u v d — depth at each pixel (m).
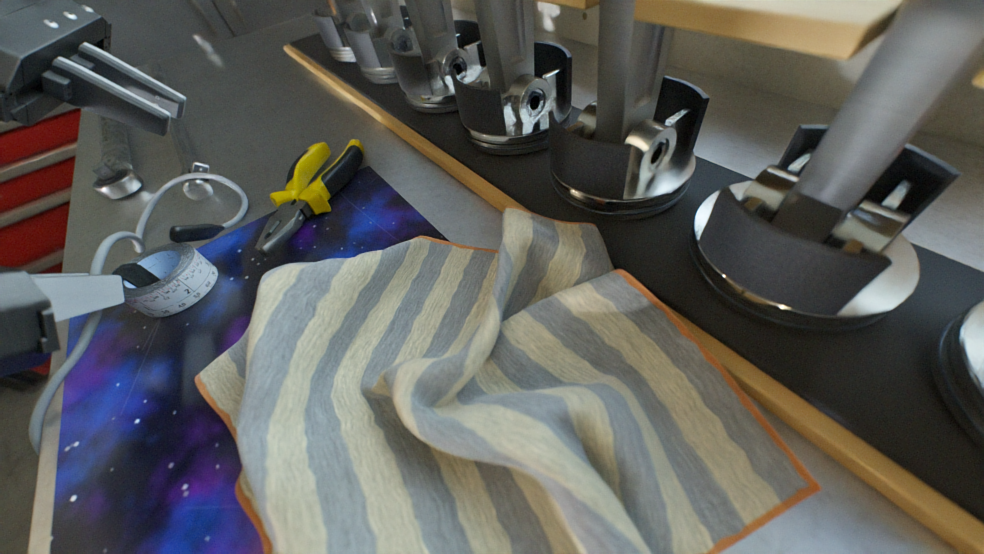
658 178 0.258
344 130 0.455
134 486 0.200
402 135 0.416
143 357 0.256
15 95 0.235
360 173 0.381
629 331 0.202
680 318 0.218
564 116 0.331
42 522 0.195
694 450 0.178
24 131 0.996
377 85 0.491
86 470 0.208
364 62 0.467
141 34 1.049
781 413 0.183
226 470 0.200
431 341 0.235
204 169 0.383
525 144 0.327
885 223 0.168
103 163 0.393
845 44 0.129
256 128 0.488
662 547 0.153
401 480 0.173
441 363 0.184
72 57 0.261
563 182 0.268
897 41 0.124
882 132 0.141
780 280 0.174
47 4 0.251
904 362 0.181
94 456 0.213
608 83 0.229
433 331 0.239
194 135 0.496
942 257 0.218
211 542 0.178
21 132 0.994
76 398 0.241
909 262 0.190
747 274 0.185
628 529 0.143
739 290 0.195
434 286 0.265
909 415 0.166
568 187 0.265
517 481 0.172
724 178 0.287
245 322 0.267
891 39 0.124
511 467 0.173
